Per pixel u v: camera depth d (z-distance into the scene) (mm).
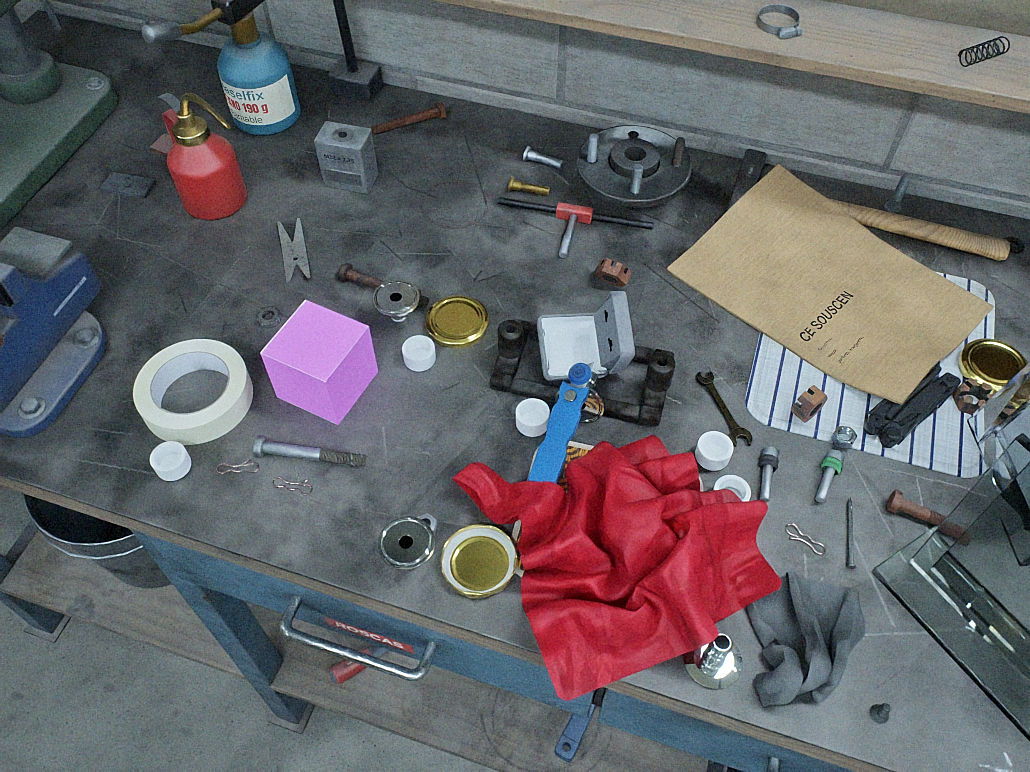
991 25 898
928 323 973
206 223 1077
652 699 772
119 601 1480
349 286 1017
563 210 1064
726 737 818
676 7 926
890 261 1027
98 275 1028
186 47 1287
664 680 755
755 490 861
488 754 1338
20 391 913
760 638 772
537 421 900
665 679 755
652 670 760
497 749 1342
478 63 1166
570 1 933
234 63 1095
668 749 1341
